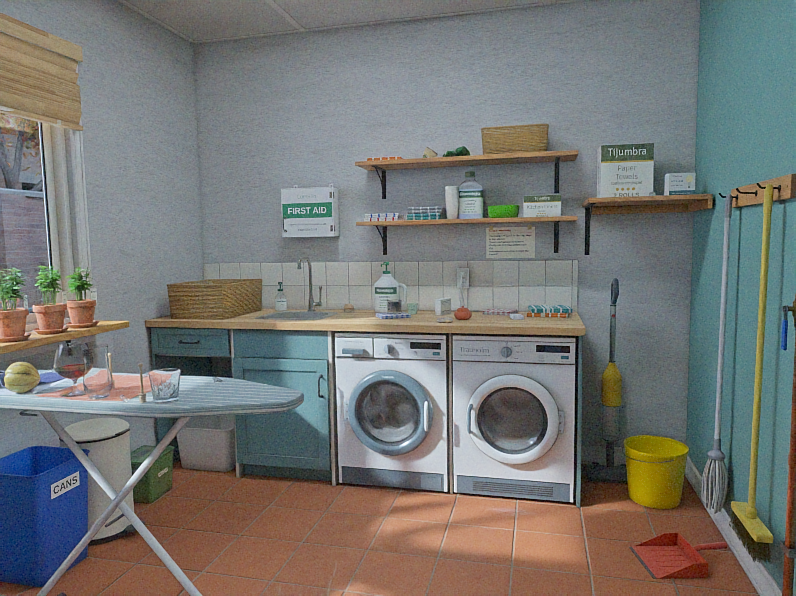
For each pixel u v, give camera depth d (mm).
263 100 3717
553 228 3375
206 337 3277
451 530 2684
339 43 3565
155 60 3424
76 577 2354
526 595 2184
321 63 3604
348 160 3624
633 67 3193
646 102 3195
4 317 2289
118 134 3127
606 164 3051
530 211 3220
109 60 3058
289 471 3317
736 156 2502
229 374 3967
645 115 3203
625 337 3341
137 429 3291
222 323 3225
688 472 3204
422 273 3574
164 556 1868
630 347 3340
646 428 3363
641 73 3187
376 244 3634
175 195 3621
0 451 2452
